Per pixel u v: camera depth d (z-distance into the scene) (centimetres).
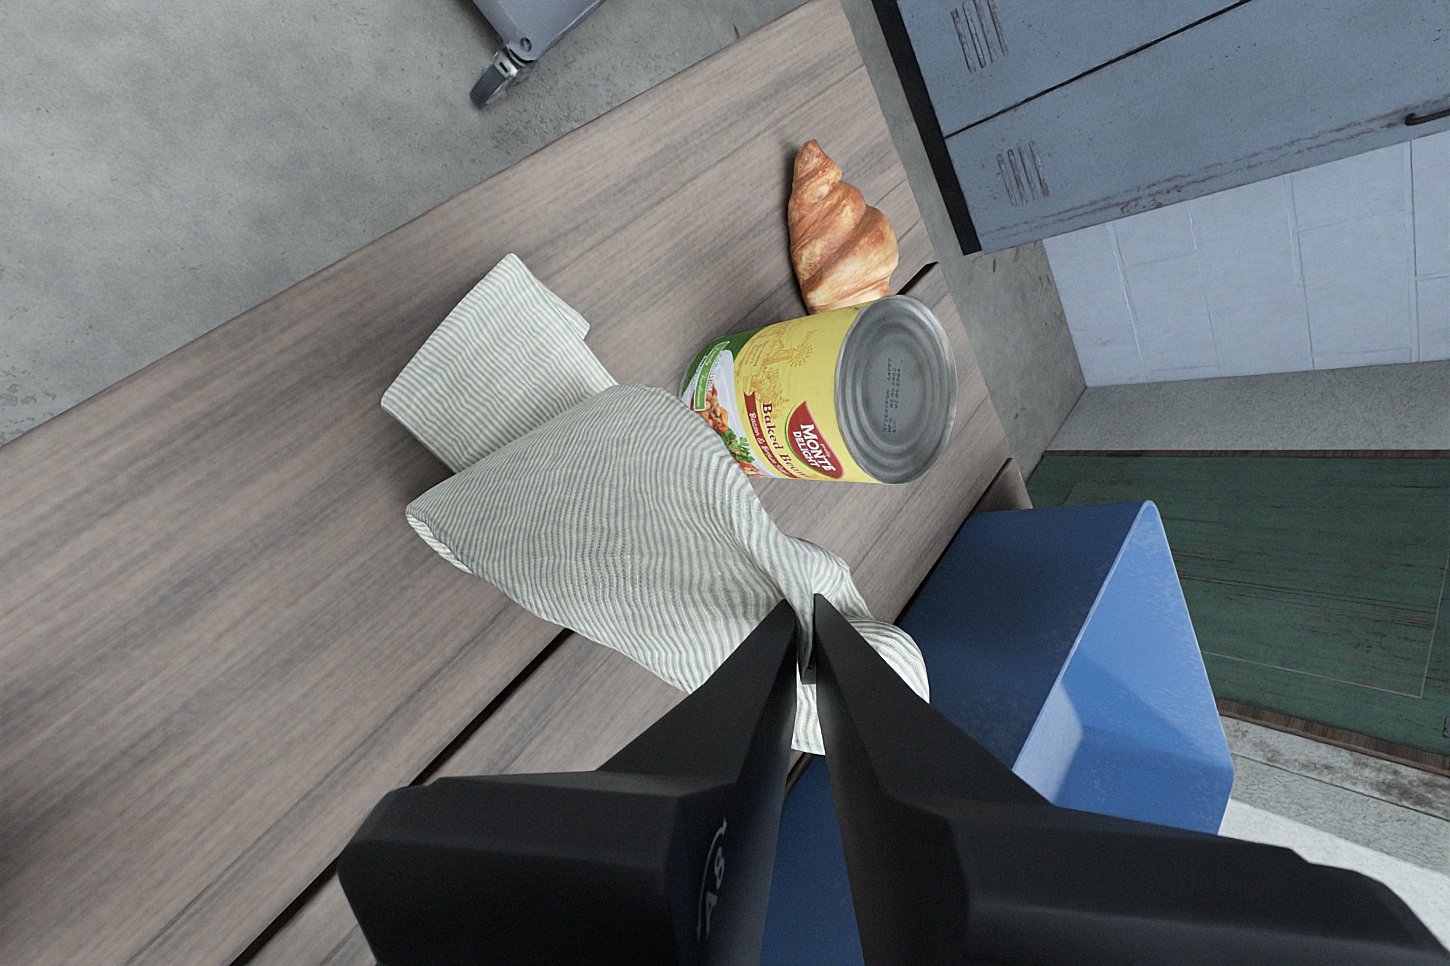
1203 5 114.4
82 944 18.8
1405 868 96.1
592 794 5.0
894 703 8.1
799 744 14.1
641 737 7.7
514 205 25.2
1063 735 55.5
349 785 22.8
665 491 13.9
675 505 13.6
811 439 23.7
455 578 24.6
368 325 22.4
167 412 19.3
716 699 8.5
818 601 11.6
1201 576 149.1
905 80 160.8
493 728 25.8
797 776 36.5
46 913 18.3
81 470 18.3
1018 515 41.9
